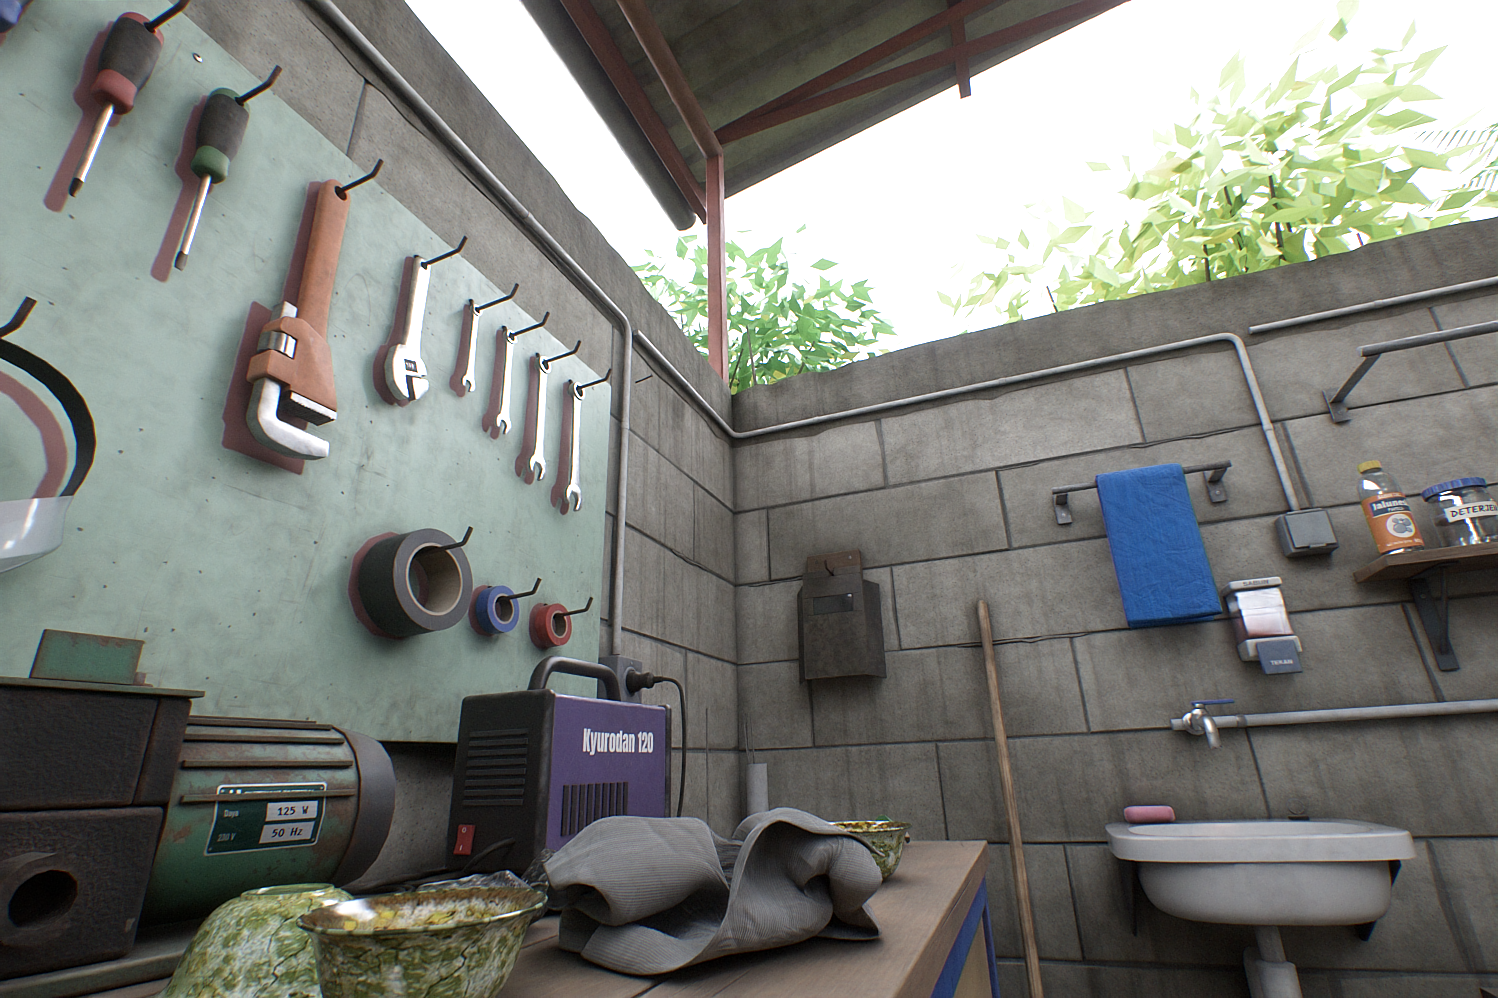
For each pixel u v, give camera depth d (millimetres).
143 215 591
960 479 1735
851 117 2789
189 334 613
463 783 739
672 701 1428
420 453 848
